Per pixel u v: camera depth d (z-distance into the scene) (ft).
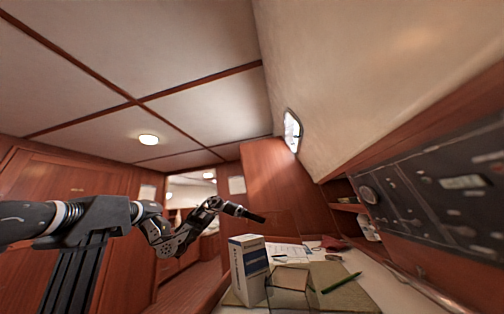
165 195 6.696
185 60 1.990
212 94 2.627
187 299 4.953
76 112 2.719
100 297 3.756
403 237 0.943
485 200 0.499
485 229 0.522
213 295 1.051
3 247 0.835
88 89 2.274
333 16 0.765
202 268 7.473
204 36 1.738
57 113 2.696
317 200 2.800
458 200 0.578
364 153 1.101
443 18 0.445
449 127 0.545
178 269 6.920
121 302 4.149
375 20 0.606
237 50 1.932
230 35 1.755
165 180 6.979
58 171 3.707
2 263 2.687
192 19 1.573
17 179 3.097
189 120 3.305
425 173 0.676
